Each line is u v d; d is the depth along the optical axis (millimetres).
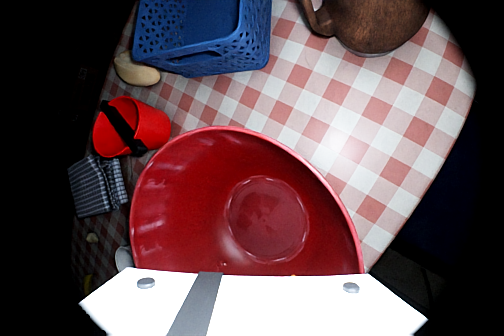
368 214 284
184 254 311
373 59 273
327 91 300
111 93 496
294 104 319
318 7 298
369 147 281
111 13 1676
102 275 557
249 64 321
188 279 69
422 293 843
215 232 355
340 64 291
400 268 888
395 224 270
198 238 335
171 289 61
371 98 277
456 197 449
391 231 272
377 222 279
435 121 247
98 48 1744
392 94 267
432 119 248
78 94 1542
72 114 1603
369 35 204
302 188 296
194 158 272
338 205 159
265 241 340
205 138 228
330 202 207
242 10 223
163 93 423
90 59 1803
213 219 356
